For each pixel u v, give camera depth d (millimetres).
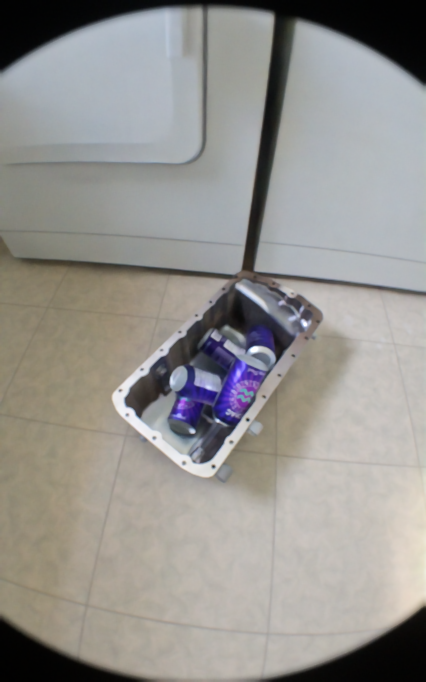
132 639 410
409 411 625
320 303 792
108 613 431
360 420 616
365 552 480
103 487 544
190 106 460
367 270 756
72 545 487
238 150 535
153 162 555
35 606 427
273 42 751
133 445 588
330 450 583
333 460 572
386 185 562
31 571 459
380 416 620
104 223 715
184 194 627
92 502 528
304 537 498
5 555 470
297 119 489
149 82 431
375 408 630
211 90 453
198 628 422
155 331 739
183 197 634
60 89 443
